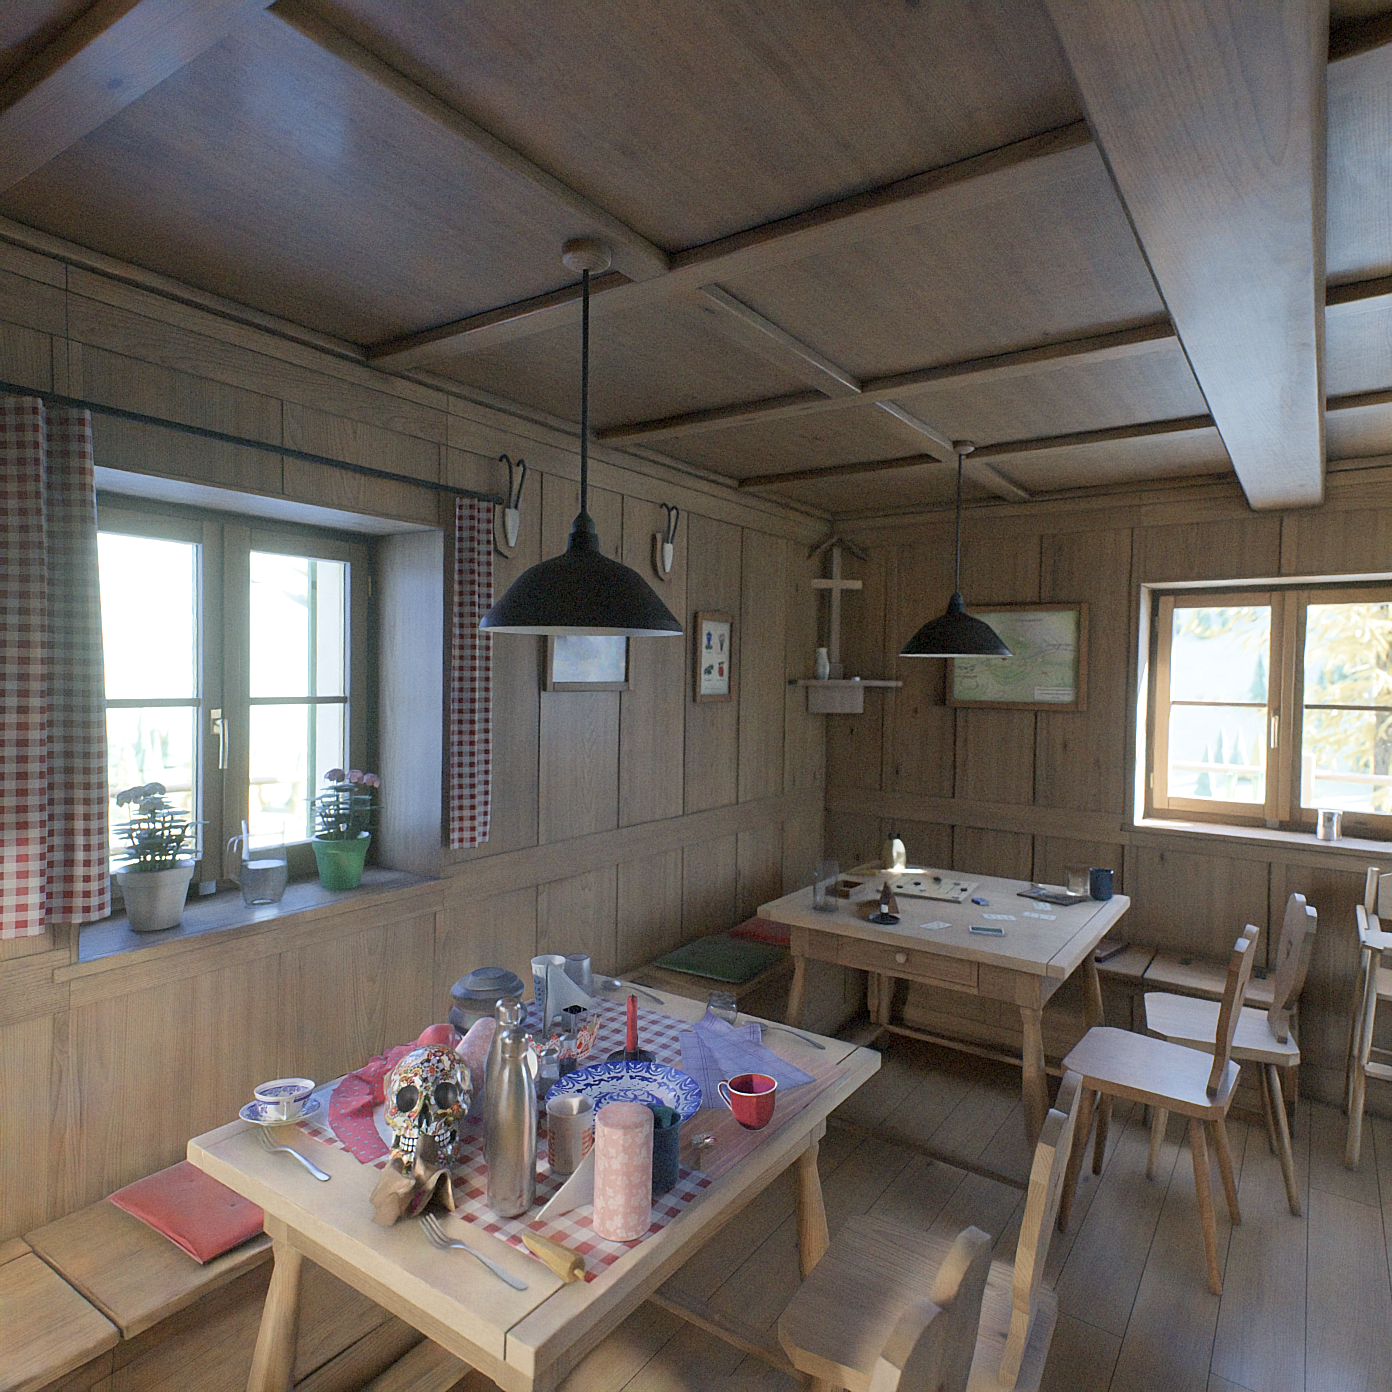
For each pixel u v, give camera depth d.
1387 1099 3.261
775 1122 1.570
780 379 2.442
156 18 1.103
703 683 3.570
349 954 2.309
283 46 1.143
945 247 1.690
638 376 2.437
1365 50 1.133
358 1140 1.494
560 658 2.892
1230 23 0.905
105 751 1.779
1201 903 3.575
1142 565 3.672
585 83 1.243
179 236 1.717
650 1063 1.718
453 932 2.583
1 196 1.601
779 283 1.849
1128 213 1.266
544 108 1.299
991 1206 2.643
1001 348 2.198
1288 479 2.889
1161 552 3.638
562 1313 1.110
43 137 1.357
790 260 1.671
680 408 2.723
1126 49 0.938
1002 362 2.235
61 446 1.720
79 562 1.726
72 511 1.724
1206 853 3.556
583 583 1.534
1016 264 1.757
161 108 1.333
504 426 2.675
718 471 3.559
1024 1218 1.333
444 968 2.554
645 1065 1.714
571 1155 1.365
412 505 2.426
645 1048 1.867
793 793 4.229
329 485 2.226
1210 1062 2.582
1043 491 3.865
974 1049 3.480
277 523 2.480
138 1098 1.916
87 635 1.732
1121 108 1.031
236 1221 1.727
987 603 4.032
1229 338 1.709
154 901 2.012
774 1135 1.531
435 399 2.468
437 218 1.616
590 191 1.514
